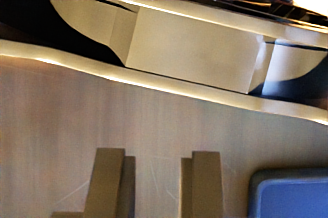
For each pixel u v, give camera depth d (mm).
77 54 213
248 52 216
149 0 209
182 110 343
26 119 335
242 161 353
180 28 212
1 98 332
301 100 231
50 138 338
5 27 224
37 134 337
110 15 213
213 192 138
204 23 213
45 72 331
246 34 215
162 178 350
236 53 216
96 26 215
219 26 214
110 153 150
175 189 352
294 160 356
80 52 217
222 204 135
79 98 336
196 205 135
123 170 147
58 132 338
